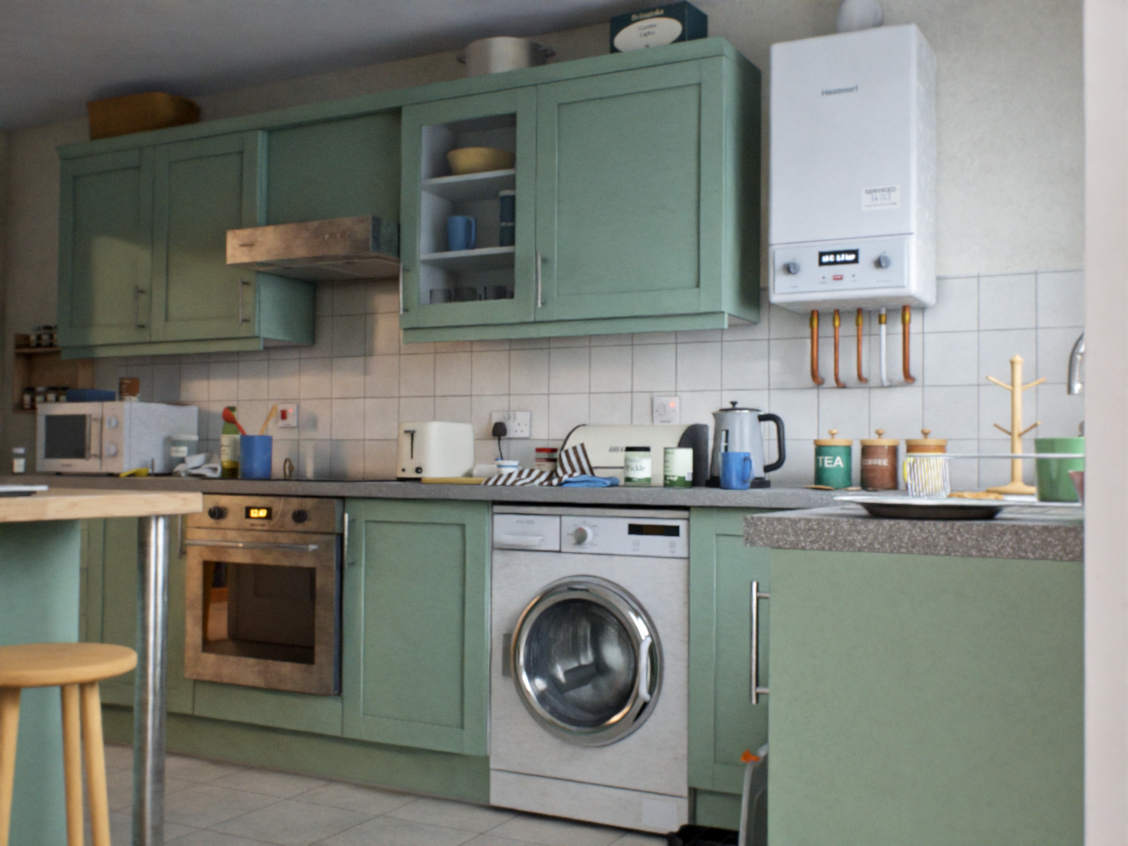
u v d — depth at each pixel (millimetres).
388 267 4019
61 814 2531
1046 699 1408
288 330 4299
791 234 3288
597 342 3881
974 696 1446
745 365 3644
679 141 3435
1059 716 1401
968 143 3363
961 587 1456
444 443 3754
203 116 4727
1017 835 1419
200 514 3839
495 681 3380
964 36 3376
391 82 4304
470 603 3405
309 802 3444
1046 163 3266
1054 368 3235
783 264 3289
